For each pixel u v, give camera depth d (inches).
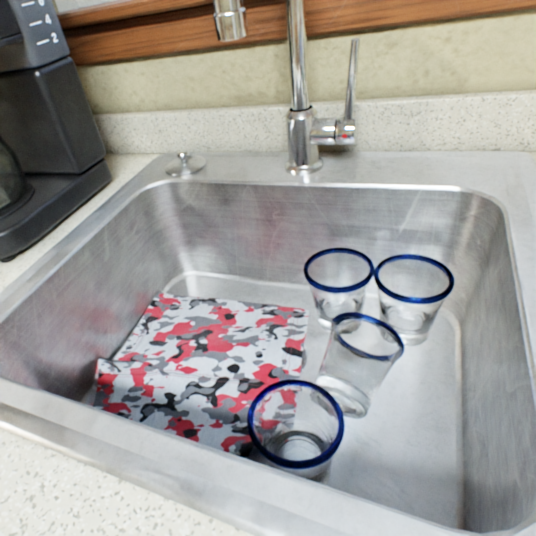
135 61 26.02
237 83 24.23
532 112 18.73
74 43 26.45
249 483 9.89
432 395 18.00
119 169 27.84
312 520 9.02
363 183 20.15
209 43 22.99
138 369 21.74
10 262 20.61
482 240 18.21
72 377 20.58
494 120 19.51
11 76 20.99
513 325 12.86
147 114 27.24
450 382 18.33
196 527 9.43
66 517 10.15
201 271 27.97
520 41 17.98
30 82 20.66
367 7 19.05
